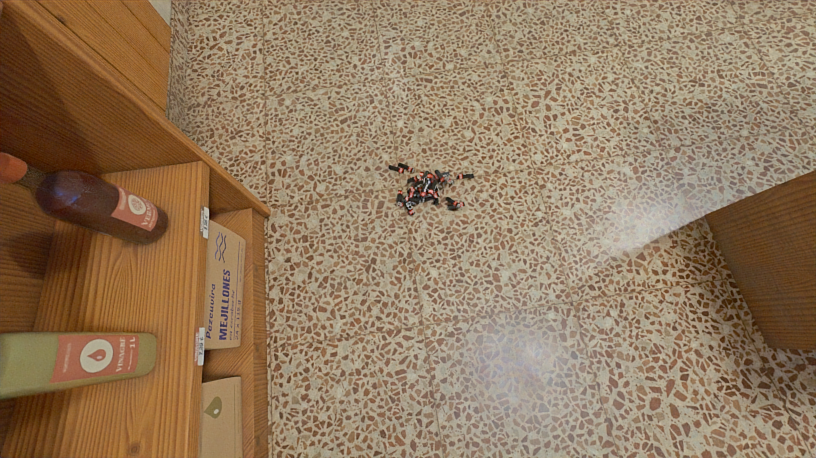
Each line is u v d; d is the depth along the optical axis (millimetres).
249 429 781
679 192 1013
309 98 1152
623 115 1098
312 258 982
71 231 661
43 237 645
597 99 1120
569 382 864
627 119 1094
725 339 887
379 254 980
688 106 1101
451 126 1103
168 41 1126
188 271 630
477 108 1121
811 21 1183
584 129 1087
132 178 693
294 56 1209
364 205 1027
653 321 904
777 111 1085
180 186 684
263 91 1166
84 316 611
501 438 831
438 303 933
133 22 982
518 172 1047
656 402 846
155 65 1041
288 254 987
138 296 619
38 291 625
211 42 1238
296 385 880
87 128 574
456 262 967
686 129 1076
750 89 1113
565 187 1027
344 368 889
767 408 839
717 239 958
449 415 849
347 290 951
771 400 844
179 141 636
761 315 879
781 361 870
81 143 607
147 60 1010
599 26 1212
